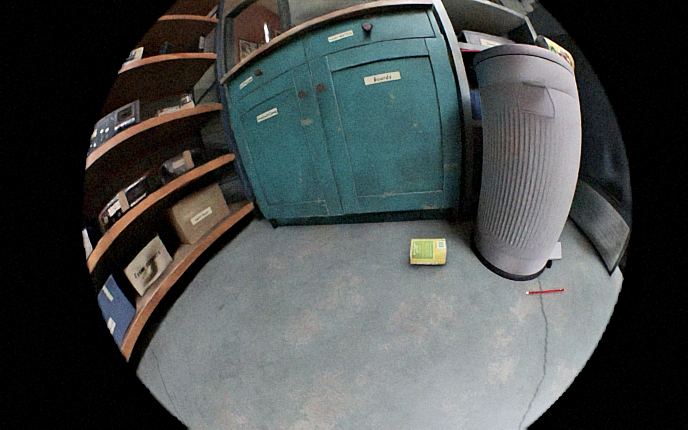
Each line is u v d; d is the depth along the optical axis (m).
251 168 0.659
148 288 0.271
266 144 0.592
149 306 0.206
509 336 0.190
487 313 0.267
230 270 0.585
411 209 0.597
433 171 0.515
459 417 0.086
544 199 0.199
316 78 0.430
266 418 0.112
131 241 0.310
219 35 0.387
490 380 0.129
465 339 0.238
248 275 0.548
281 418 0.123
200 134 0.805
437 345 0.251
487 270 0.371
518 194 0.252
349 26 0.324
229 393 0.142
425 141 0.474
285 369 0.243
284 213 0.744
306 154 0.582
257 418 0.104
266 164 0.639
